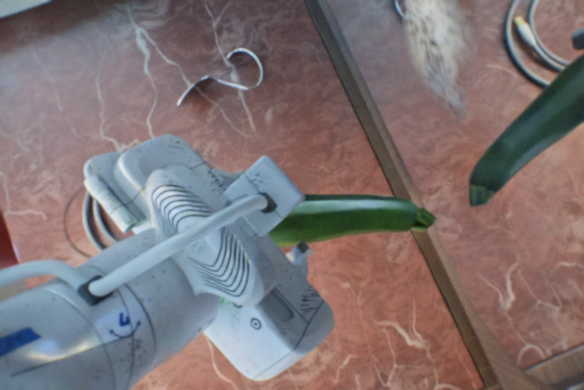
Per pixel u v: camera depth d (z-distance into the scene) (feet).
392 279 1.737
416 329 1.707
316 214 1.248
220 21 1.911
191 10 1.921
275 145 1.826
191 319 0.783
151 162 1.006
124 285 0.704
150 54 1.894
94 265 0.733
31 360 0.555
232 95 1.861
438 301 1.722
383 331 1.708
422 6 0.989
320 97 1.853
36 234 1.787
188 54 1.891
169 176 0.746
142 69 1.884
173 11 1.922
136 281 0.720
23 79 1.886
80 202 1.803
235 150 1.825
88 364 0.605
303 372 1.691
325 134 1.829
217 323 0.953
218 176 1.176
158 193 0.751
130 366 0.670
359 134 1.826
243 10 1.917
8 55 1.903
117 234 1.781
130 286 0.708
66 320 0.612
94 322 0.634
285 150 1.822
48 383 0.565
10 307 0.602
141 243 0.796
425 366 1.687
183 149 1.112
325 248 1.759
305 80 1.865
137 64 1.888
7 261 3.043
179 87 1.870
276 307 0.981
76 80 1.882
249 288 0.722
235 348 0.951
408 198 1.785
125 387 0.681
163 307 0.731
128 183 0.949
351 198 1.294
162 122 1.848
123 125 1.849
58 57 1.899
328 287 1.736
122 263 0.739
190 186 0.753
